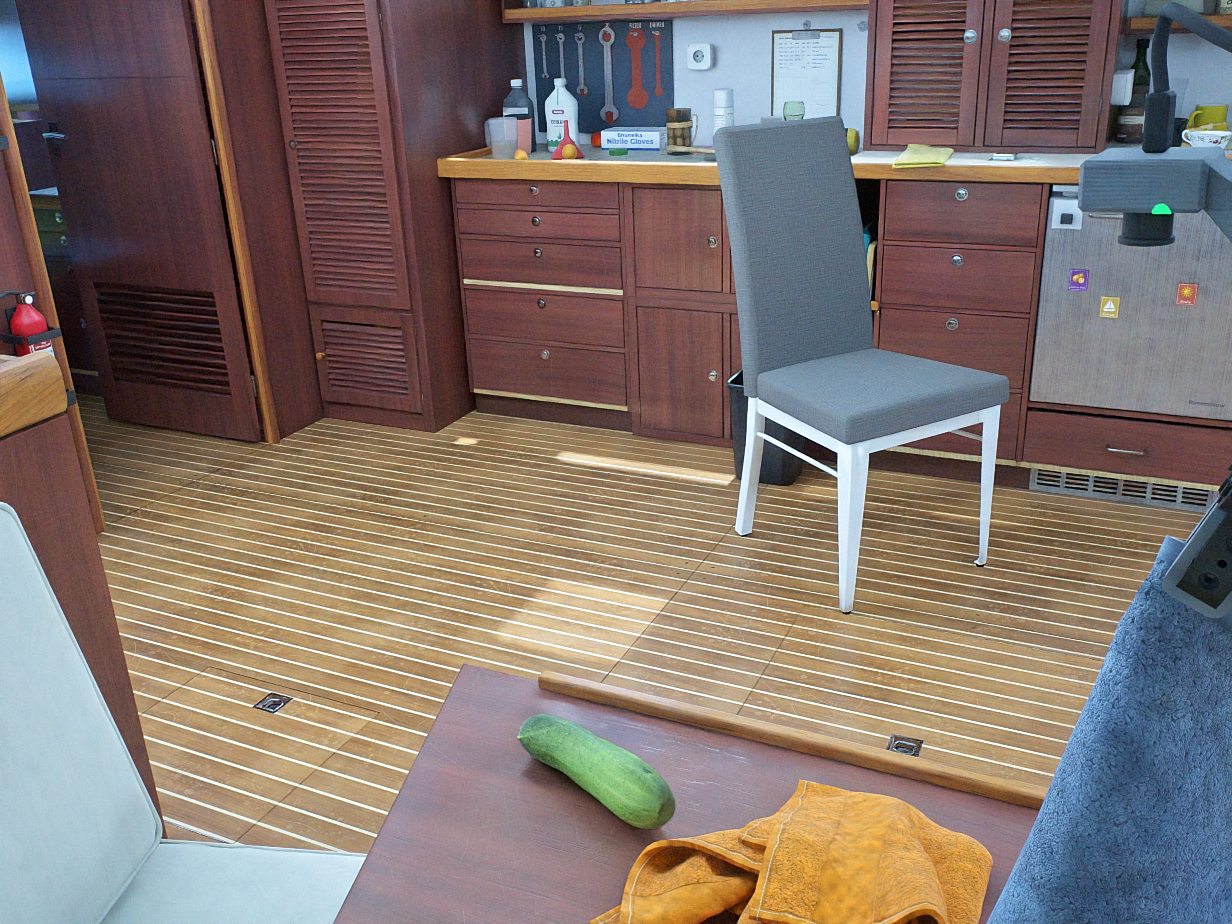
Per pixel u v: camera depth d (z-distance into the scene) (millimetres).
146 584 2827
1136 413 2908
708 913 756
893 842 768
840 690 2273
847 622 2520
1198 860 413
